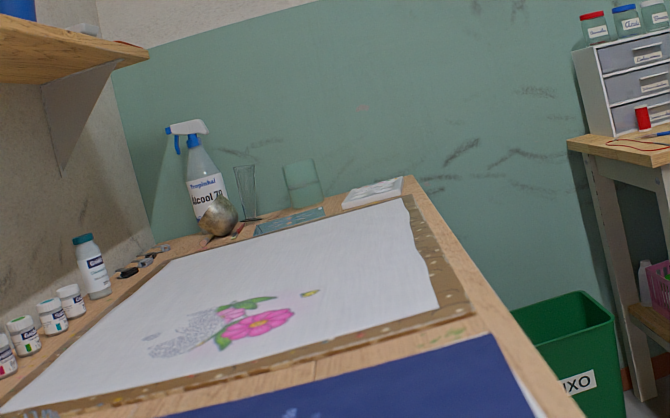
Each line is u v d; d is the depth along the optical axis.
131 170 1.536
